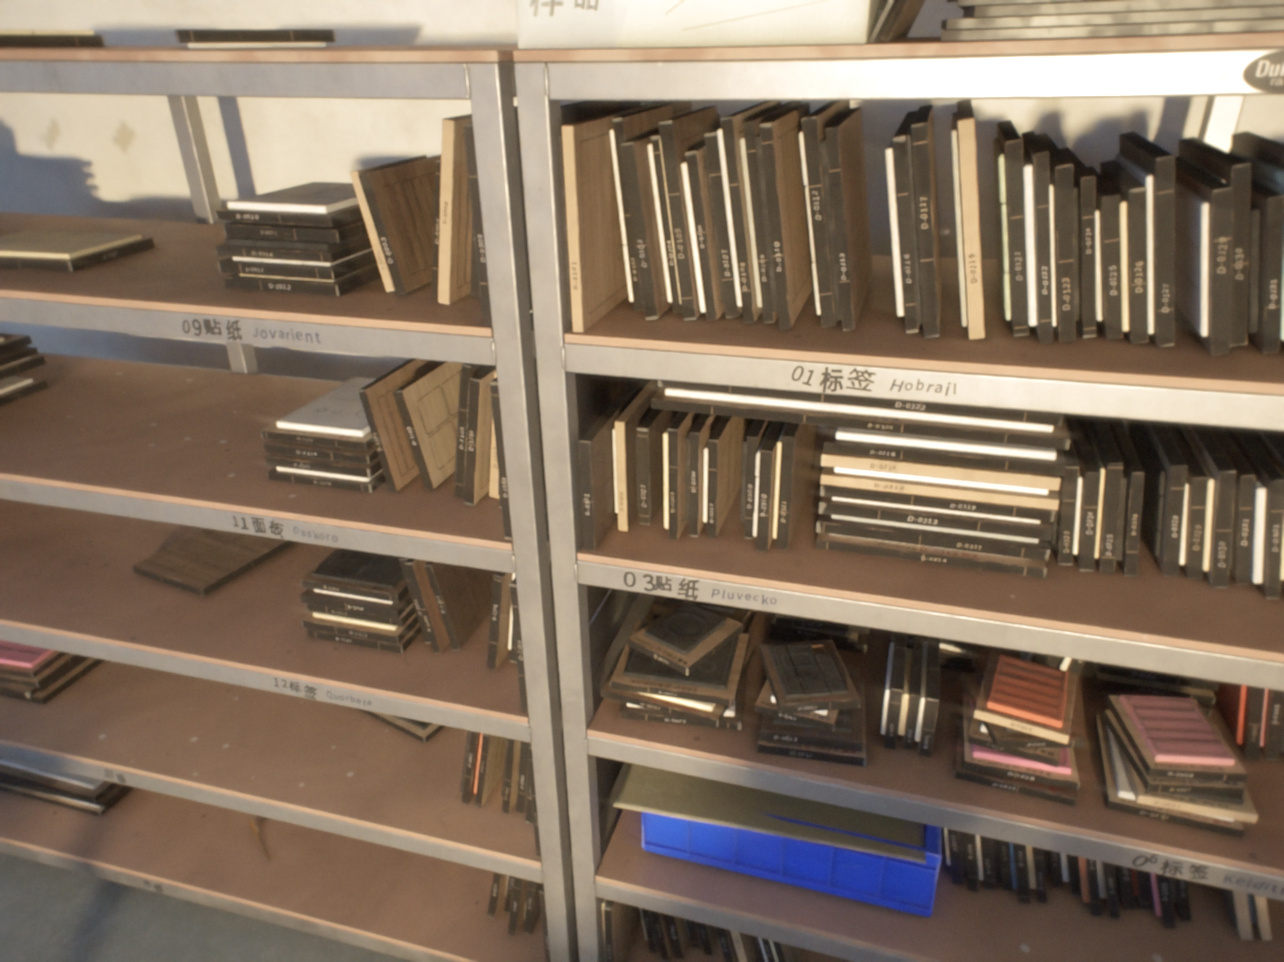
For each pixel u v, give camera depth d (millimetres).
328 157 2055
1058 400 1045
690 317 1229
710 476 1322
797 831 1506
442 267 1302
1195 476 1192
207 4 1984
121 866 2072
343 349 1297
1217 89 882
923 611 1211
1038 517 1242
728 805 1562
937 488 1252
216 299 1370
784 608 1271
